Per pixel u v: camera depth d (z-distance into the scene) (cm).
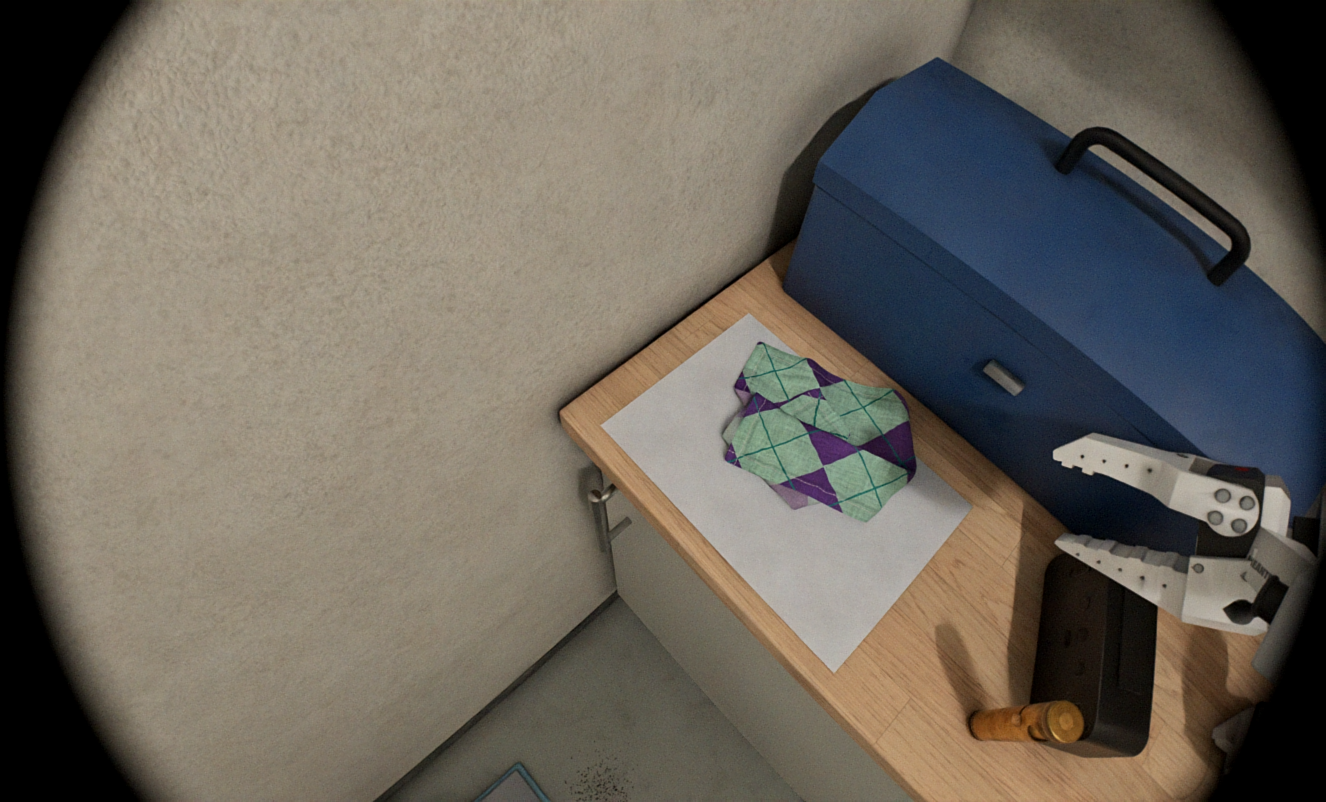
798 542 40.9
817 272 47.2
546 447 50.1
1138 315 32.3
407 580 48.2
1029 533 42.2
